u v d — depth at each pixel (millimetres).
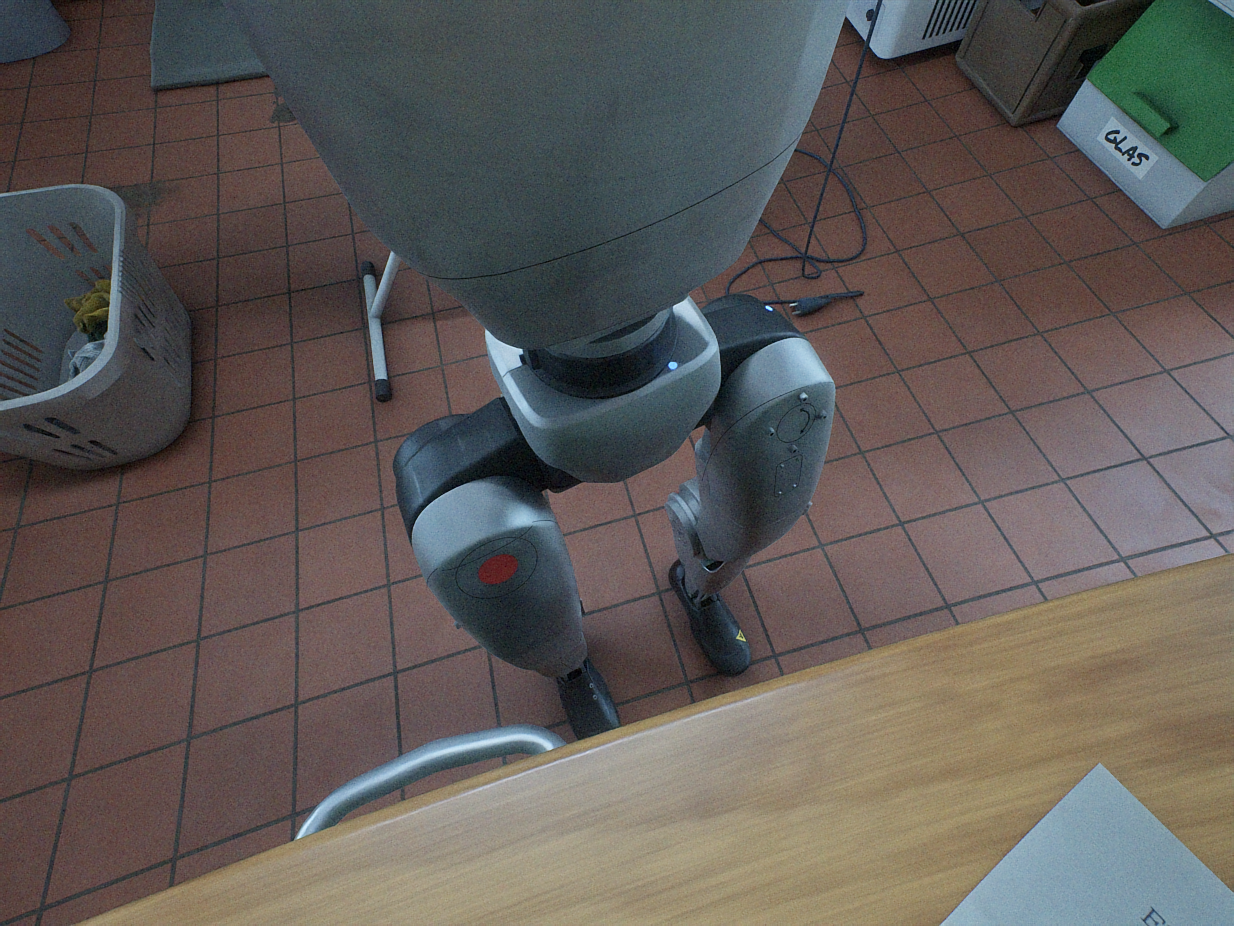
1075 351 1283
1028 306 1343
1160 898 148
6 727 1022
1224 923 146
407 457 426
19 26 1834
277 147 1695
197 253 1513
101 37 1934
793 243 1466
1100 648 173
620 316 280
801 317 1358
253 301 1437
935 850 152
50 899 915
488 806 160
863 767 161
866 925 146
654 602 1065
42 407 1010
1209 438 1178
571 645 559
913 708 167
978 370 1271
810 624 1038
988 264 1405
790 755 162
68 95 1805
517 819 158
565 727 977
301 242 1524
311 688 1023
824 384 442
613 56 174
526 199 203
